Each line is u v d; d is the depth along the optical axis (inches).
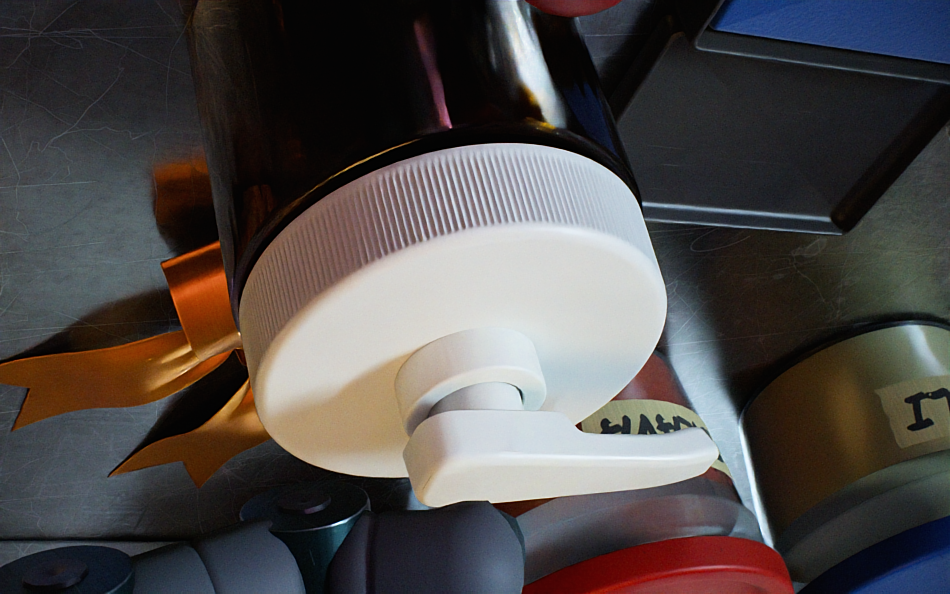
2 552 20.43
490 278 11.02
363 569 6.12
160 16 13.36
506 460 11.25
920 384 20.35
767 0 14.16
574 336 11.98
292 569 6.09
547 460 11.41
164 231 15.88
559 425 11.59
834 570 19.55
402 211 10.74
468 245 10.62
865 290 20.32
